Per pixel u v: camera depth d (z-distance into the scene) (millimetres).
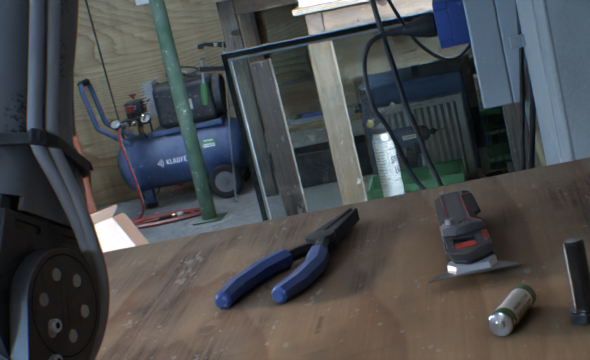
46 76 574
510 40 1740
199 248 1148
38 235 573
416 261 965
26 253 565
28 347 545
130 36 6251
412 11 3873
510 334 771
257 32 6181
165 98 5946
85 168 603
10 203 563
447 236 947
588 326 757
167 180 6038
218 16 6220
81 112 6337
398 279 930
